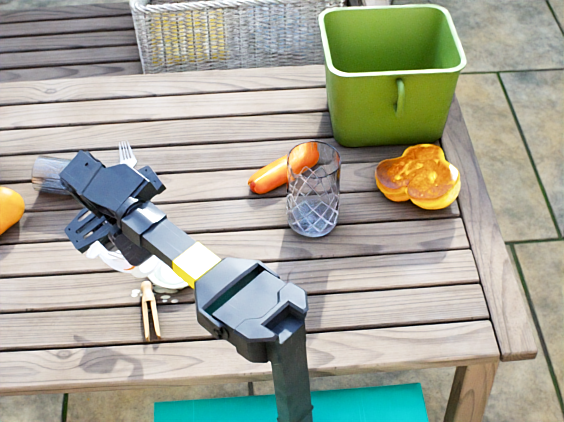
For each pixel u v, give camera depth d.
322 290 1.561
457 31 3.320
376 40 1.847
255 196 1.716
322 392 1.505
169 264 1.134
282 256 1.612
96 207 1.211
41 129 1.839
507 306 1.537
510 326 1.508
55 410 2.231
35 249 1.620
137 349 1.475
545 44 3.273
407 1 3.449
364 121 1.750
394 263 1.601
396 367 1.466
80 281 1.571
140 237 1.147
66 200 1.704
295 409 1.144
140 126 1.846
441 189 1.645
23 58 2.478
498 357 1.475
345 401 1.494
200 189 1.725
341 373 1.463
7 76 2.424
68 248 1.622
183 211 1.685
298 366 1.103
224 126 1.847
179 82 1.942
